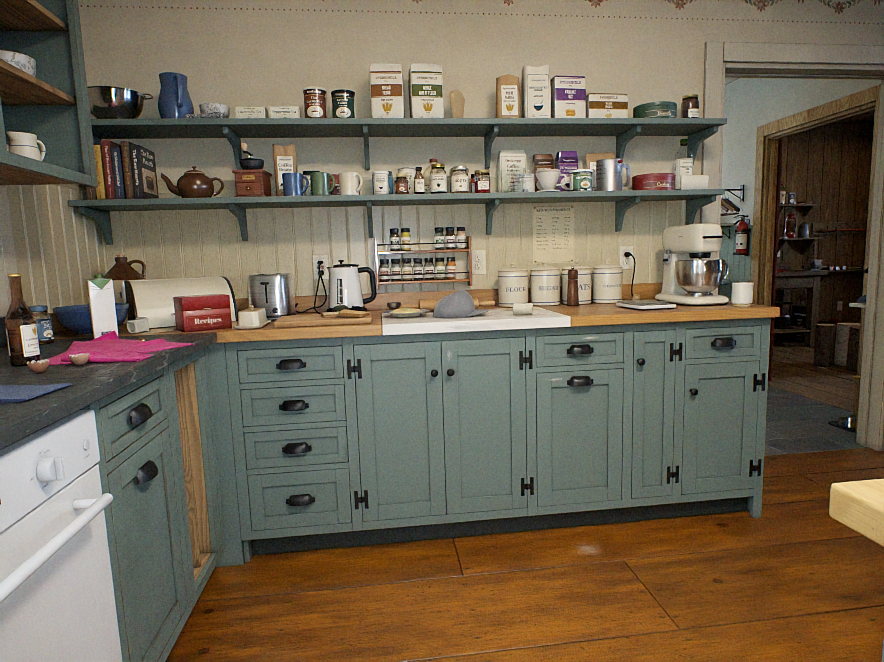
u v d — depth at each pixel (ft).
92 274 7.841
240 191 7.707
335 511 7.098
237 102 8.153
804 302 22.978
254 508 6.961
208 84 8.073
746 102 15.622
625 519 7.864
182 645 5.578
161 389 5.094
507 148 8.719
